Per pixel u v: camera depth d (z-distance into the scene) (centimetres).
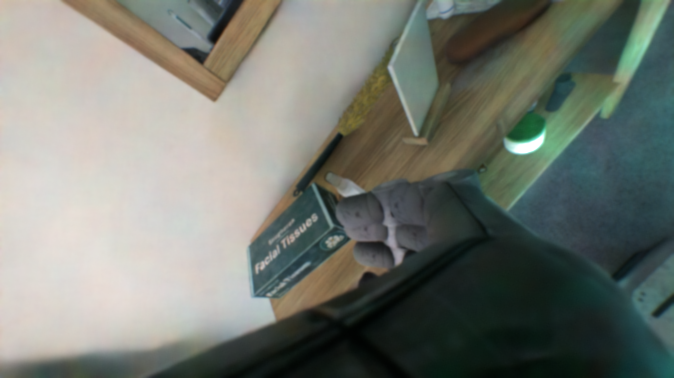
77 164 38.2
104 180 41.2
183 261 58.3
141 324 61.5
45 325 48.8
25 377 52.3
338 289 38.9
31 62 30.6
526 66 33.4
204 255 60.7
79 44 31.9
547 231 83.0
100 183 41.1
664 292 48.5
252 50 42.8
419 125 37.3
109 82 35.3
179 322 68.3
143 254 51.9
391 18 53.8
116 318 56.7
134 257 51.2
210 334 78.5
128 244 49.1
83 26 31.3
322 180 53.4
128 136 39.8
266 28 42.2
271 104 49.6
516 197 76.8
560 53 39.0
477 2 43.5
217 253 62.5
